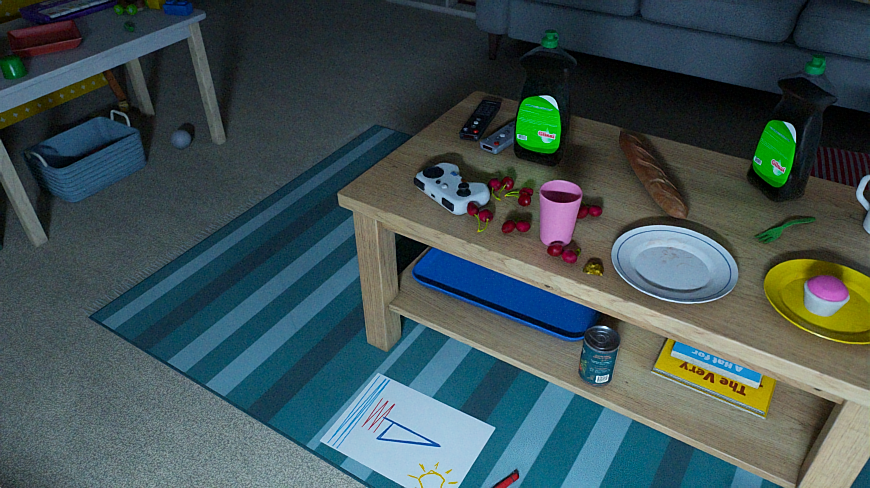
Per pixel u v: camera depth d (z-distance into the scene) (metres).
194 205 2.060
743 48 2.285
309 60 2.954
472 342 1.385
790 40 2.251
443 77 2.786
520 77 2.773
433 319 1.436
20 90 1.735
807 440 1.178
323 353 1.552
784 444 1.173
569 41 2.622
